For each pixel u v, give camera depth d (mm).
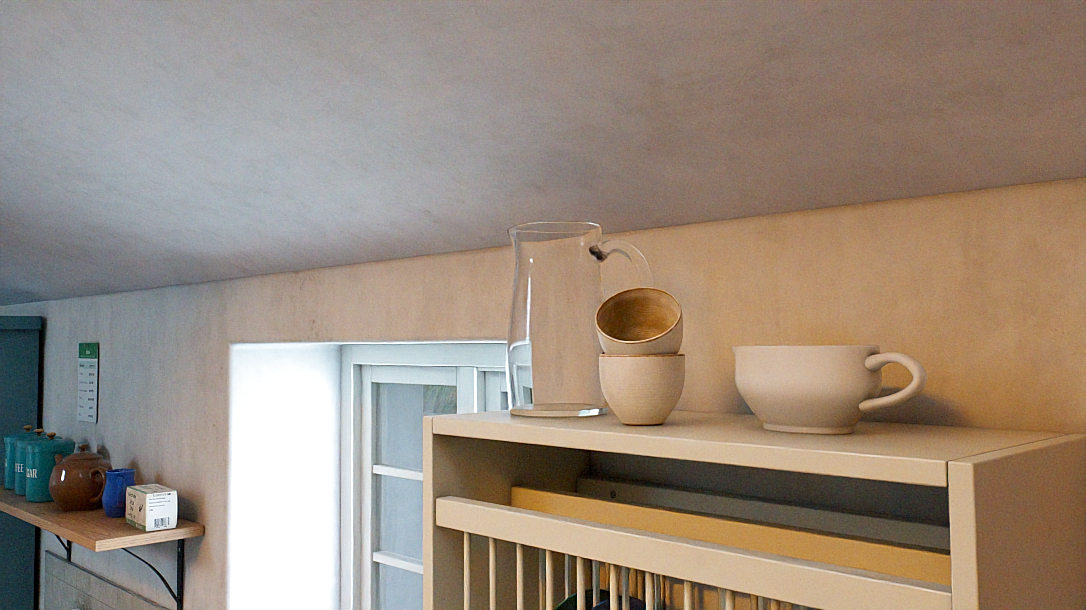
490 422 962
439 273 1443
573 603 1022
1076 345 802
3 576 2722
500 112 1019
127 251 2032
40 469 2311
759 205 1020
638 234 1160
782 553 843
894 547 769
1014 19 676
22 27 1209
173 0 1028
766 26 765
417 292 1483
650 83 885
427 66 983
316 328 1699
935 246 892
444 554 1035
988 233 857
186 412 2088
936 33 713
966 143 816
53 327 2773
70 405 2643
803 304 991
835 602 685
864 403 787
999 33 693
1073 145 775
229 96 1196
